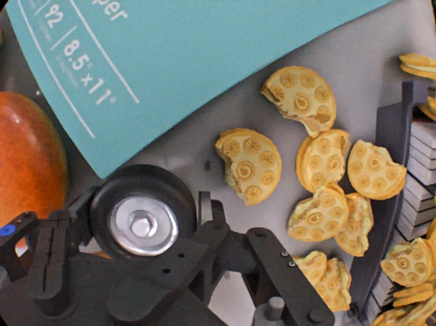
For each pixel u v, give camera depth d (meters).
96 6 0.071
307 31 0.087
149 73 0.082
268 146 0.148
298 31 0.087
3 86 0.116
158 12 0.077
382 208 0.165
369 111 0.168
